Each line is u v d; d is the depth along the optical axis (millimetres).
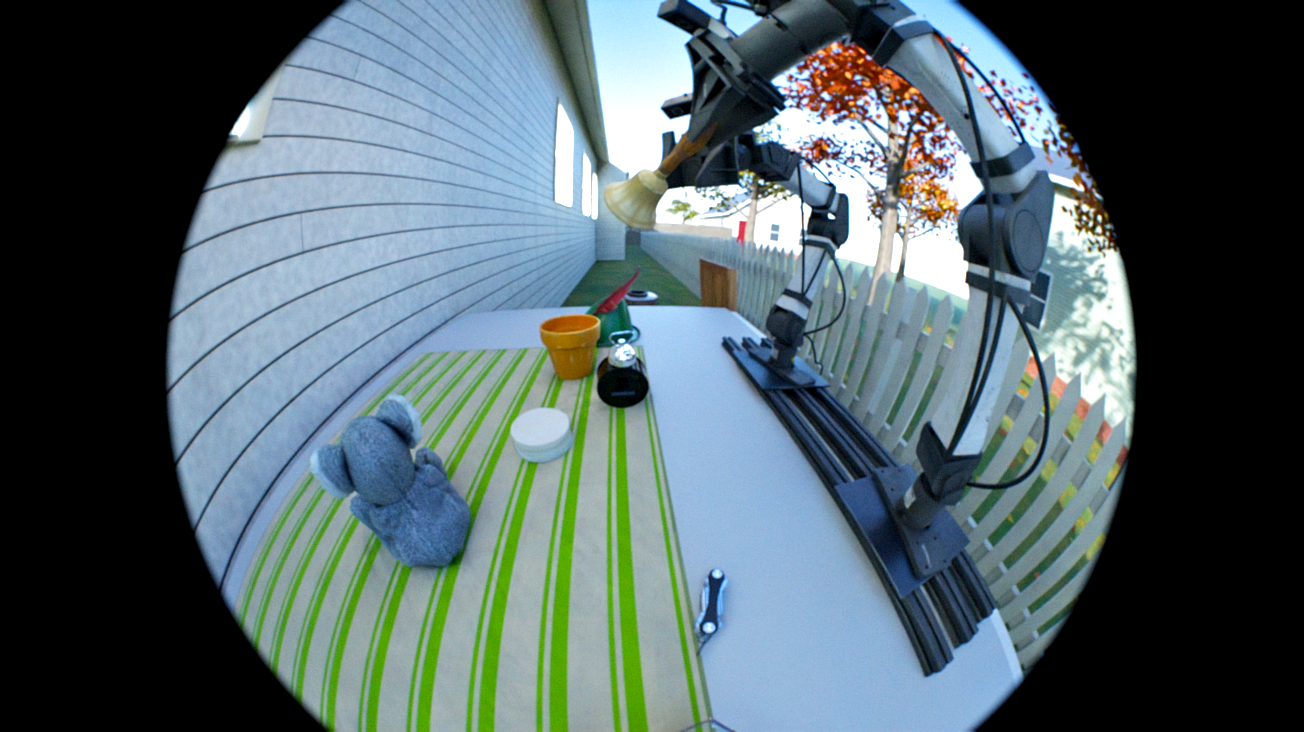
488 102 1042
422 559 210
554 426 450
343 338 526
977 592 122
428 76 486
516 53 1060
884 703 78
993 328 130
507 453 435
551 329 674
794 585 250
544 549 293
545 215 2797
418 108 547
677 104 305
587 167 5979
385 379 619
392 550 212
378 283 665
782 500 369
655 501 373
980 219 114
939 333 762
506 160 1548
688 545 312
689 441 489
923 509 228
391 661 104
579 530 324
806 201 496
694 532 329
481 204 1349
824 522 326
